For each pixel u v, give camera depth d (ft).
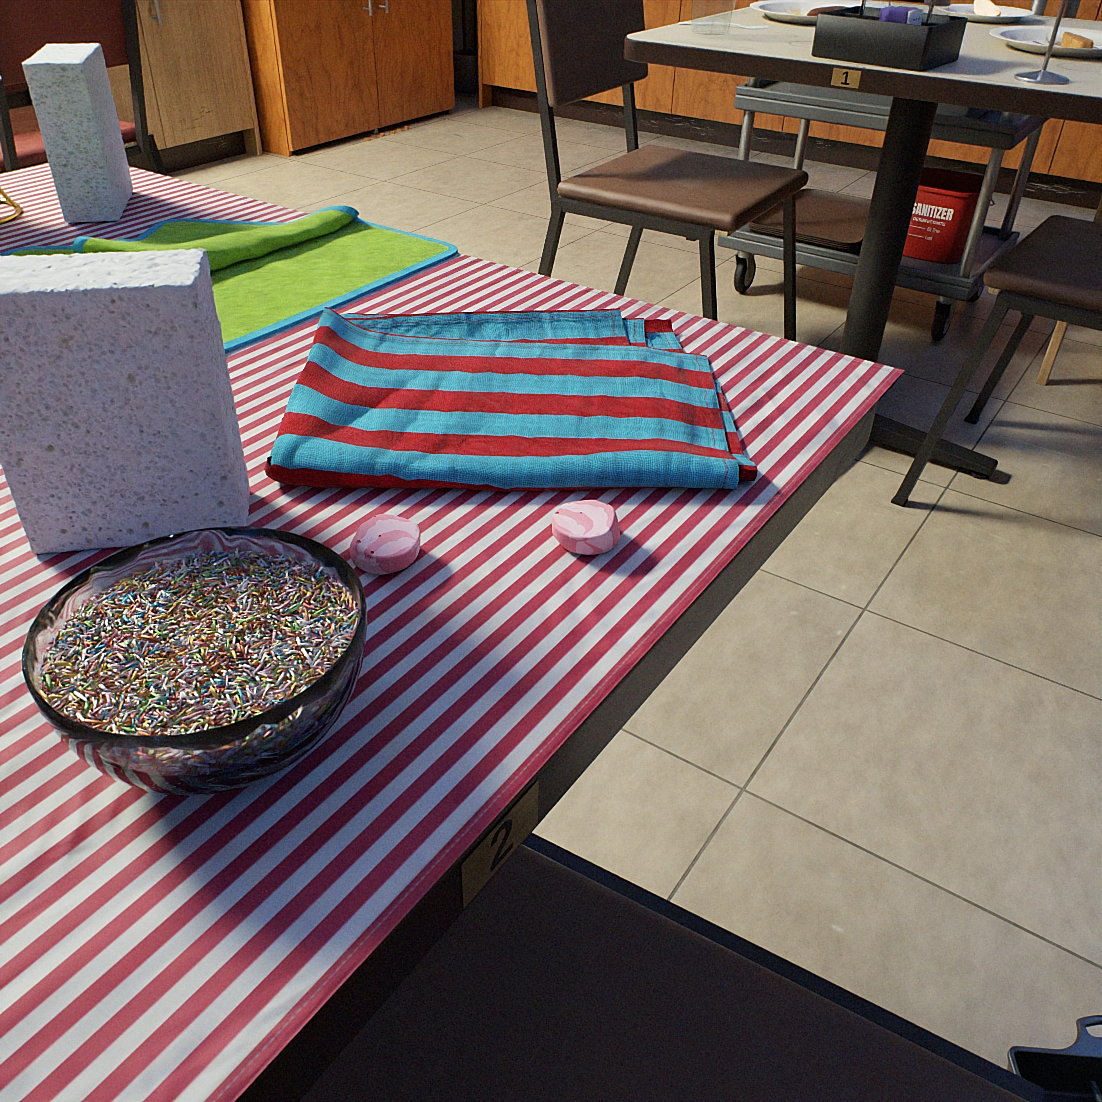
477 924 1.945
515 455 1.468
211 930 0.857
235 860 0.916
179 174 11.633
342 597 1.045
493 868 1.011
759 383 1.759
